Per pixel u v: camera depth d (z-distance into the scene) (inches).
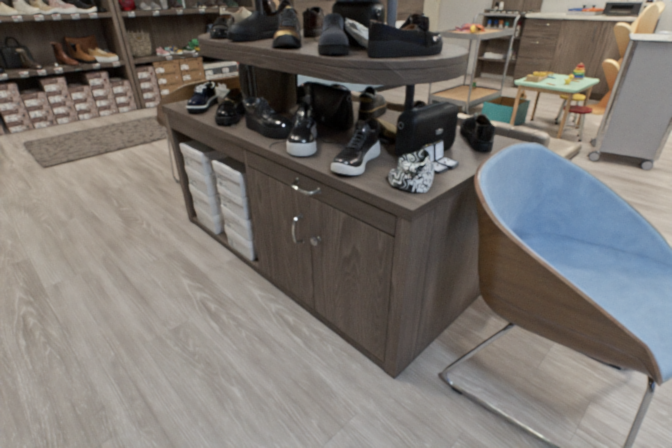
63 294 68.32
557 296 34.62
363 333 54.25
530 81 134.29
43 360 56.09
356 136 47.94
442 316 57.43
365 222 45.41
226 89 79.25
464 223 50.20
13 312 64.55
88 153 125.65
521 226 52.07
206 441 45.85
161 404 50.00
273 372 54.09
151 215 92.26
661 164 117.02
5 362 55.83
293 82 67.61
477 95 161.27
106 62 160.11
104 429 47.19
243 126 63.67
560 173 50.01
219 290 68.98
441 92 166.39
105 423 47.84
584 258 50.00
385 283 46.64
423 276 47.10
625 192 101.11
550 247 52.62
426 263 46.32
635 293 43.66
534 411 48.85
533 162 49.29
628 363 34.35
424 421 47.81
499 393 51.06
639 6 160.75
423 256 44.99
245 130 61.84
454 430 46.81
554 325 36.96
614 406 49.37
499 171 44.38
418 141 48.01
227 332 60.48
